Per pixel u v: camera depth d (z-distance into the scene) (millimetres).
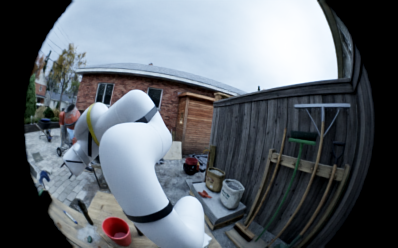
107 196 965
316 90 546
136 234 218
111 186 82
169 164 2883
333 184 262
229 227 911
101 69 3400
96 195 848
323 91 474
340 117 320
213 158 2044
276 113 1016
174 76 4955
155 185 100
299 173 651
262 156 1128
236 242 616
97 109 181
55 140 1289
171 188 1753
